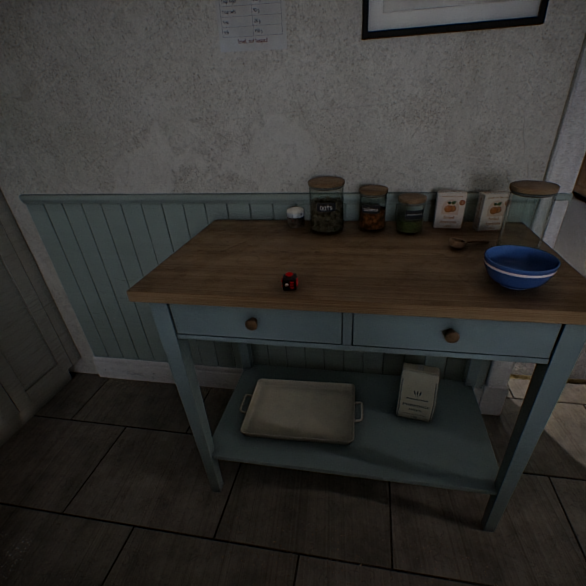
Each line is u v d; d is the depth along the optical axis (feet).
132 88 3.895
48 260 5.346
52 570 3.800
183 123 3.995
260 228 4.067
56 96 4.078
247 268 3.132
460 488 3.653
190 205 4.468
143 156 4.269
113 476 4.726
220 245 3.654
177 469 4.771
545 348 2.615
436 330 2.694
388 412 4.530
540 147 3.534
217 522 4.150
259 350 5.530
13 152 4.530
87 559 3.876
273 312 2.866
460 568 3.640
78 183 4.601
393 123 3.643
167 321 3.084
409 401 4.275
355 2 3.201
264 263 3.208
